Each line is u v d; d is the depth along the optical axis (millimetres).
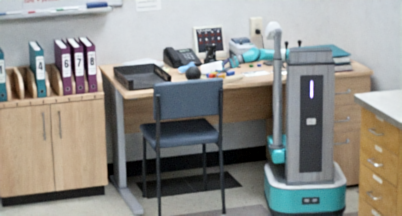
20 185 6193
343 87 6238
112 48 6492
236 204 6243
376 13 6227
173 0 6528
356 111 6306
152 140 5965
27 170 6181
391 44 6084
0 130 6069
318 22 6860
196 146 6833
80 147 6242
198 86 5865
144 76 6185
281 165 6150
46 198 6324
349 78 6234
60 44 6205
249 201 6286
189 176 6722
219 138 5996
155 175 6750
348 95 6262
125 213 6136
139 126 6499
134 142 6698
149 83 6030
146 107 6480
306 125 5747
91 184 6324
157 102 5806
